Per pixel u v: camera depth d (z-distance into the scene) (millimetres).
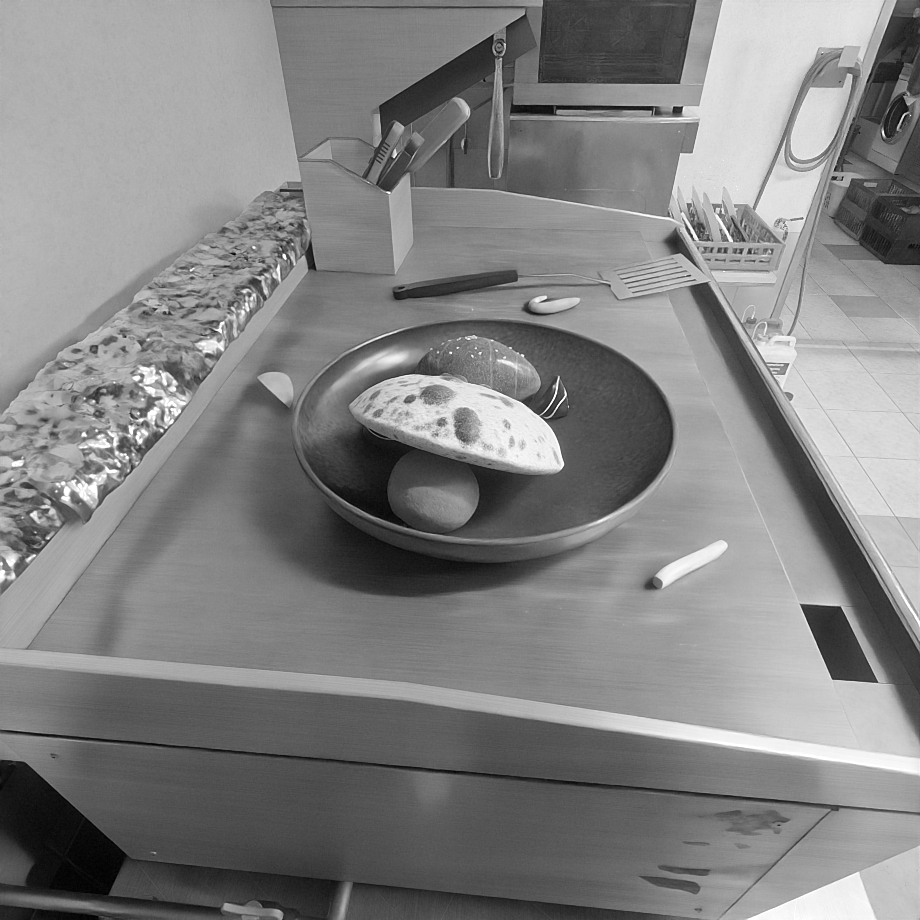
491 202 989
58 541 407
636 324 731
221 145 927
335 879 509
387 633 390
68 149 613
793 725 341
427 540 380
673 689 359
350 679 300
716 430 561
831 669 433
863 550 433
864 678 394
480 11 1059
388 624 395
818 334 3191
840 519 470
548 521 449
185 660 375
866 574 433
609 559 438
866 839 359
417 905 532
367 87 1150
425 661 374
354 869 486
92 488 420
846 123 2308
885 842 360
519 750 317
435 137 826
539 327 607
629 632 390
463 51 1099
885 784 305
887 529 2074
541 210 990
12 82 542
